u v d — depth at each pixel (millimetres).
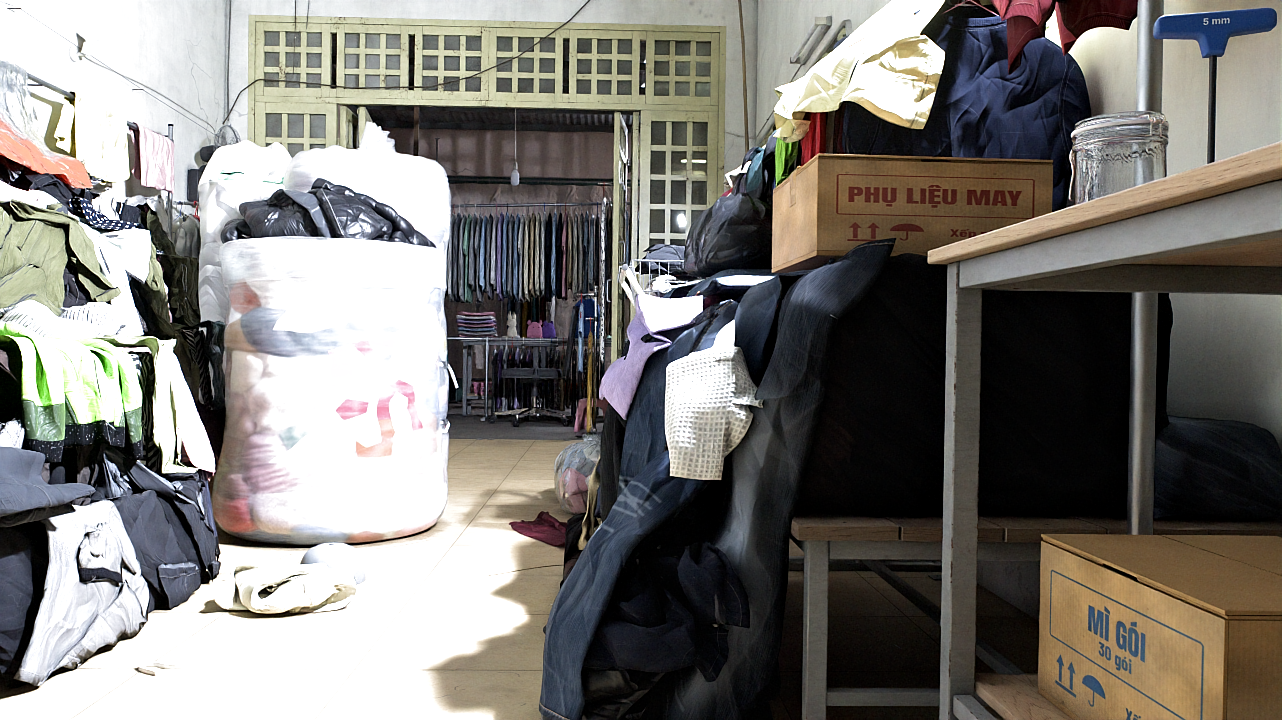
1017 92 1997
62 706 1659
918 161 1532
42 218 2751
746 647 1404
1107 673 1048
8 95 4240
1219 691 858
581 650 1394
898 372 1428
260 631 2112
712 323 1651
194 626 2143
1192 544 1155
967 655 1247
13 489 1697
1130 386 1342
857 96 1948
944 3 2157
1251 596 905
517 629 2154
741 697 1399
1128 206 795
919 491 1427
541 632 2133
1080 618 1109
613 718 1420
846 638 2120
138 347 2744
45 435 2000
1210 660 871
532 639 2081
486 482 4538
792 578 2680
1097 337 1439
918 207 1530
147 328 3431
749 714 1400
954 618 1246
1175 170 1755
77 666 1852
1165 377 1446
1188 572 1003
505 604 2364
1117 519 1446
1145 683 975
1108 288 1249
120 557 2043
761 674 1402
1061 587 1156
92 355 2189
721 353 1489
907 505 1435
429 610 2300
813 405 1413
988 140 1996
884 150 1995
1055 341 1429
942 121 1993
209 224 4363
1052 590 1179
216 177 4591
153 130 5596
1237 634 853
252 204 3177
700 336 1649
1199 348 1677
